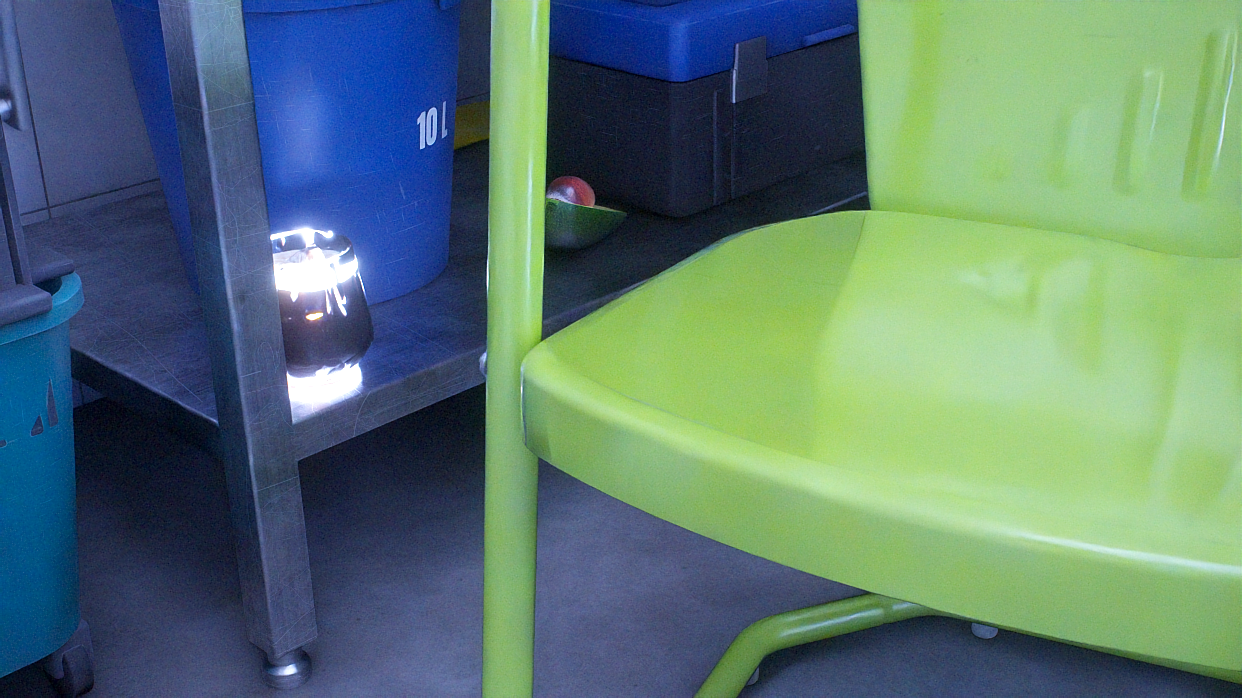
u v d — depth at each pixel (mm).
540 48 672
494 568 740
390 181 1190
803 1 1429
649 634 1169
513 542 734
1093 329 755
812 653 1143
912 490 552
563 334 708
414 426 1486
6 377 963
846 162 1542
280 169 1153
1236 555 511
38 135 1433
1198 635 513
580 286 1259
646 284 788
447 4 1157
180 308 1232
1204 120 883
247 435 1026
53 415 997
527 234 693
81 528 1326
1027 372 693
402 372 1117
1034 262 850
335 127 1146
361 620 1193
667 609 1198
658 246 1339
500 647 751
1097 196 910
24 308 938
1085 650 1141
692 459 592
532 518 737
